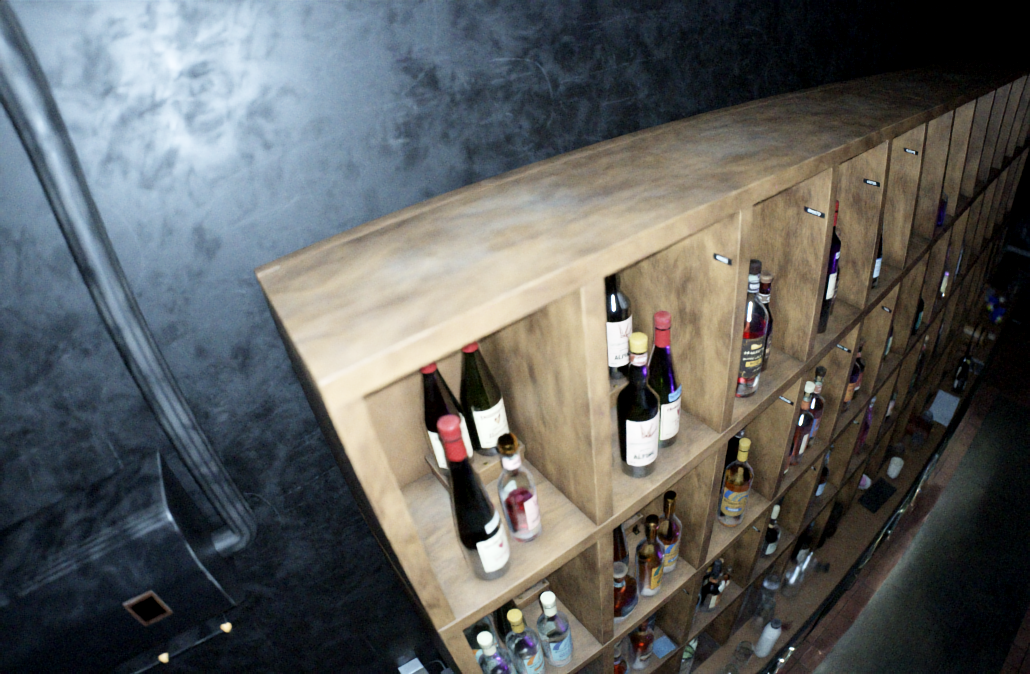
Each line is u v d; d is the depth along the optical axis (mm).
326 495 1083
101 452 767
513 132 998
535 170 1010
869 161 1208
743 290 953
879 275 1545
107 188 640
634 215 785
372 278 728
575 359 803
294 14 696
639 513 1568
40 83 497
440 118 906
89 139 598
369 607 1293
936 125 1494
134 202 673
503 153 1005
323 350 599
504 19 888
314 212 849
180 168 697
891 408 2344
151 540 703
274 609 1117
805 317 1216
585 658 1265
